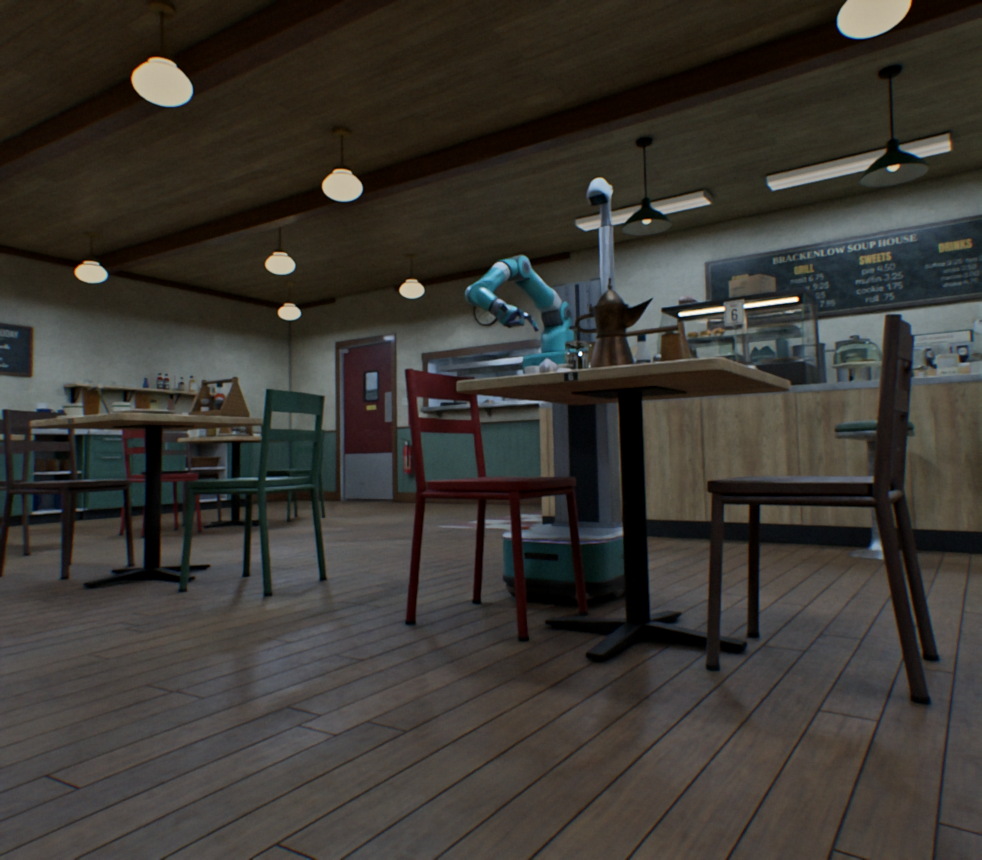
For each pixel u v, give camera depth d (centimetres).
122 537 550.5
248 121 479.7
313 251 775.3
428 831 105.9
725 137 518.9
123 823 112.0
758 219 687.4
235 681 180.0
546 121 479.6
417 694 166.2
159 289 879.8
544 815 109.8
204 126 486.2
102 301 822.4
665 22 380.9
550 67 420.5
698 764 126.8
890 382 163.3
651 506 477.8
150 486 349.5
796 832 104.8
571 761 128.5
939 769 125.6
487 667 186.2
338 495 973.3
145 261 745.6
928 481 393.8
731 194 632.4
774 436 437.4
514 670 183.1
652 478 478.2
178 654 207.2
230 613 260.9
